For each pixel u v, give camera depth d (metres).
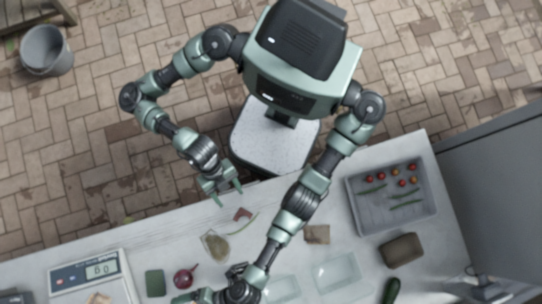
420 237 1.458
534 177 1.155
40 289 1.328
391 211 1.465
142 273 1.367
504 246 1.404
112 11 2.481
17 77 2.361
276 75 1.023
